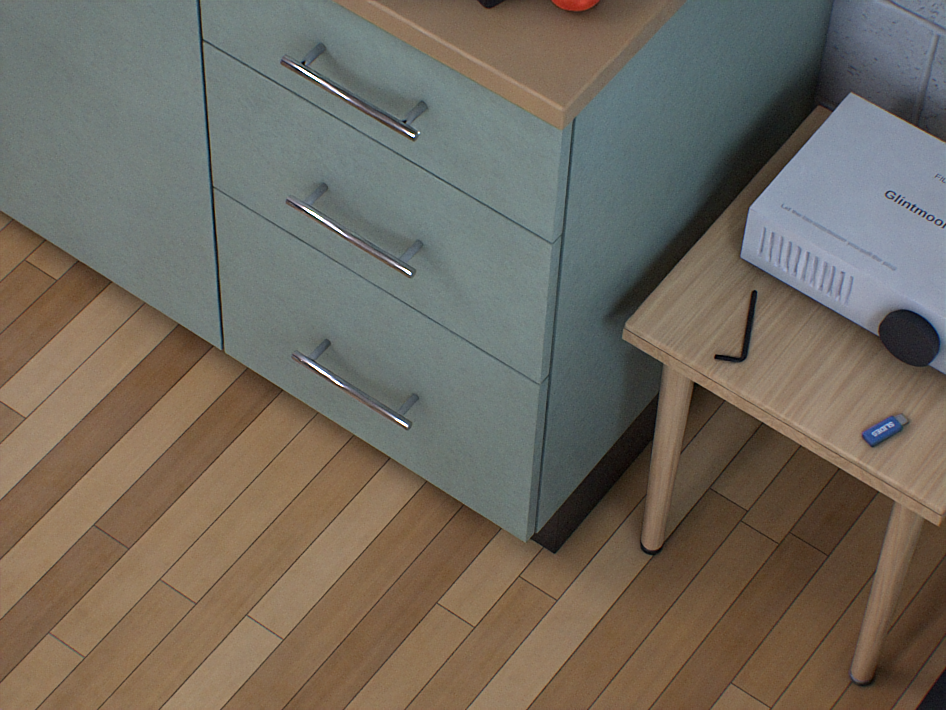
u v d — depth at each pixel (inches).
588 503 129.53
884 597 118.84
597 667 125.47
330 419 133.40
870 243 112.70
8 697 123.56
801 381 113.04
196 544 128.81
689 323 114.68
